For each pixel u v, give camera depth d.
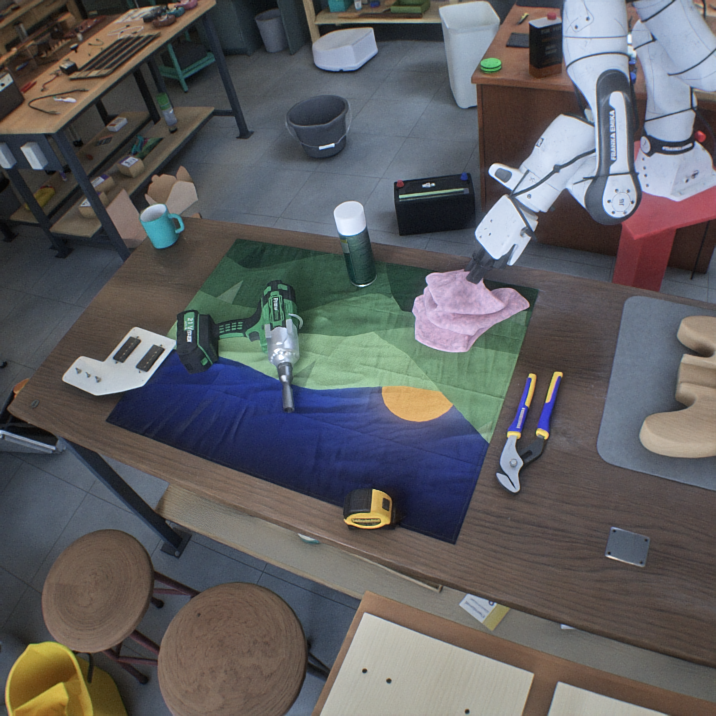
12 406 1.301
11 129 2.394
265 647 1.058
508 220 1.070
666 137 1.208
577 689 0.740
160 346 1.293
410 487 0.998
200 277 1.445
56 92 2.538
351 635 0.865
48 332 2.780
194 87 4.231
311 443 1.089
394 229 2.740
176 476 1.100
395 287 1.293
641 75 1.855
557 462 0.973
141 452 1.150
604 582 0.837
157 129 3.486
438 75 3.627
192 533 1.973
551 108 2.009
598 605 0.819
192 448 1.132
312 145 3.145
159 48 2.748
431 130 3.220
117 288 1.487
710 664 0.740
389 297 1.278
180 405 1.203
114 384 1.250
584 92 0.918
